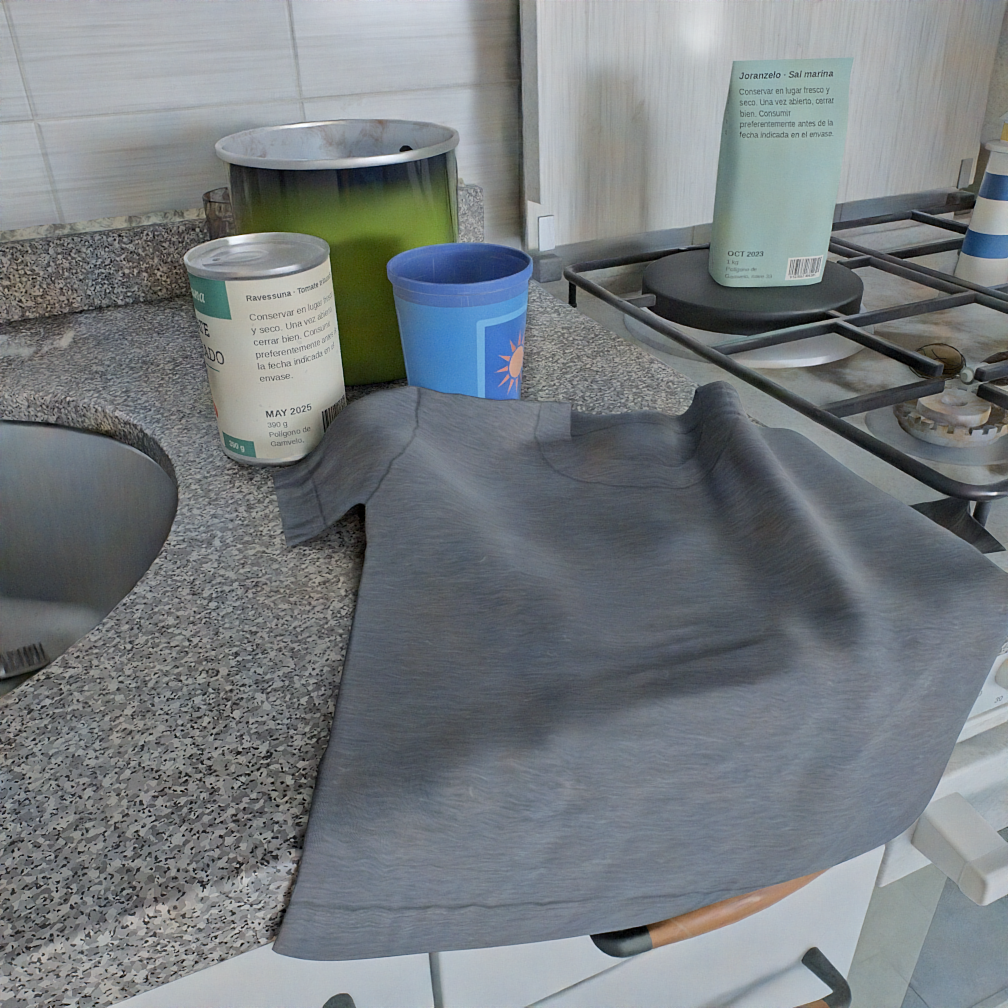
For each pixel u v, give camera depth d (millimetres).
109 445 590
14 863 282
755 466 443
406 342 480
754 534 417
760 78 681
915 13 894
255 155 613
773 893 400
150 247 731
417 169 537
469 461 479
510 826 305
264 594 398
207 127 727
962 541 418
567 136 800
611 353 629
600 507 449
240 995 345
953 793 526
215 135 732
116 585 633
